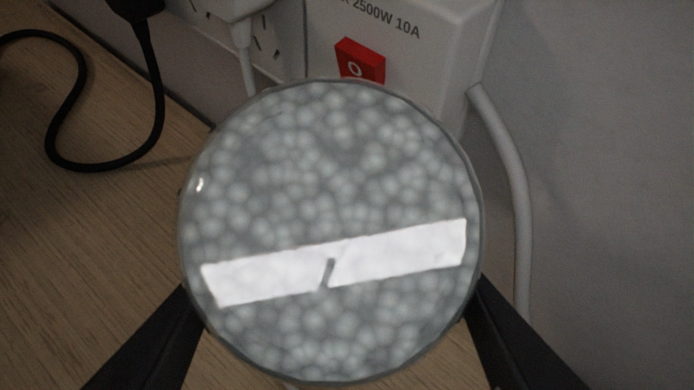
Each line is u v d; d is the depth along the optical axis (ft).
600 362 0.805
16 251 0.992
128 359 0.284
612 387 0.822
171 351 0.302
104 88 1.335
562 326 0.819
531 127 0.626
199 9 0.815
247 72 0.730
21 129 1.222
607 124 0.551
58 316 0.905
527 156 0.658
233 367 0.856
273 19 0.689
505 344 0.308
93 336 0.883
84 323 0.898
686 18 0.436
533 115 0.613
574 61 0.534
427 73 0.549
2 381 0.825
